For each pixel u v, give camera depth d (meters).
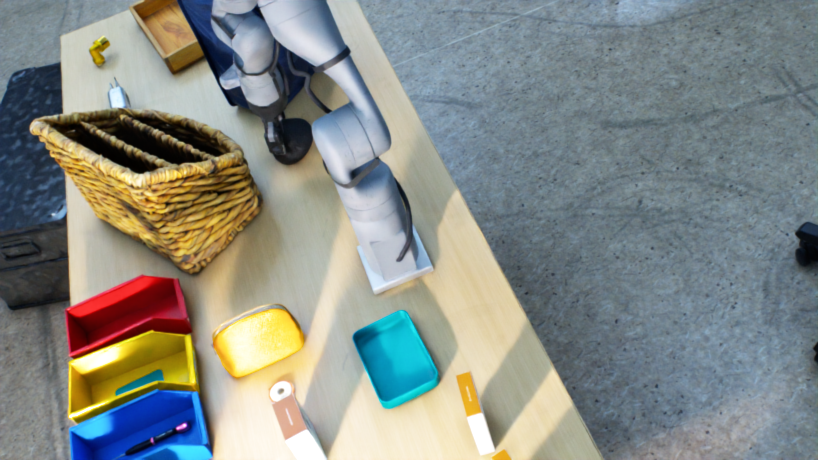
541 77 2.923
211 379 1.434
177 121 1.741
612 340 2.183
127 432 1.384
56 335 2.639
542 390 1.280
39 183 2.590
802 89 2.610
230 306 1.532
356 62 1.932
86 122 1.680
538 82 2.910
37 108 2.868
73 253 1.722
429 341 1.384
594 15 3.082
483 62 3.049
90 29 2.305
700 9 2.970
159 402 1.364
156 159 1.533
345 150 1.256
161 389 1.376
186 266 1.581
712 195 2.419
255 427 1.351
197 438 1.358
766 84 2.659
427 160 1.667
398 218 1.395
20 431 2.423
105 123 1.717
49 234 2.511
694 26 2.918
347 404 1.341
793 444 1.904
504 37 3.117
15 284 2.669
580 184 2.560
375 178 1.341
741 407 1.988
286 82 1.583
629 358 2.138
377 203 1.345
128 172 1.434
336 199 1.652
